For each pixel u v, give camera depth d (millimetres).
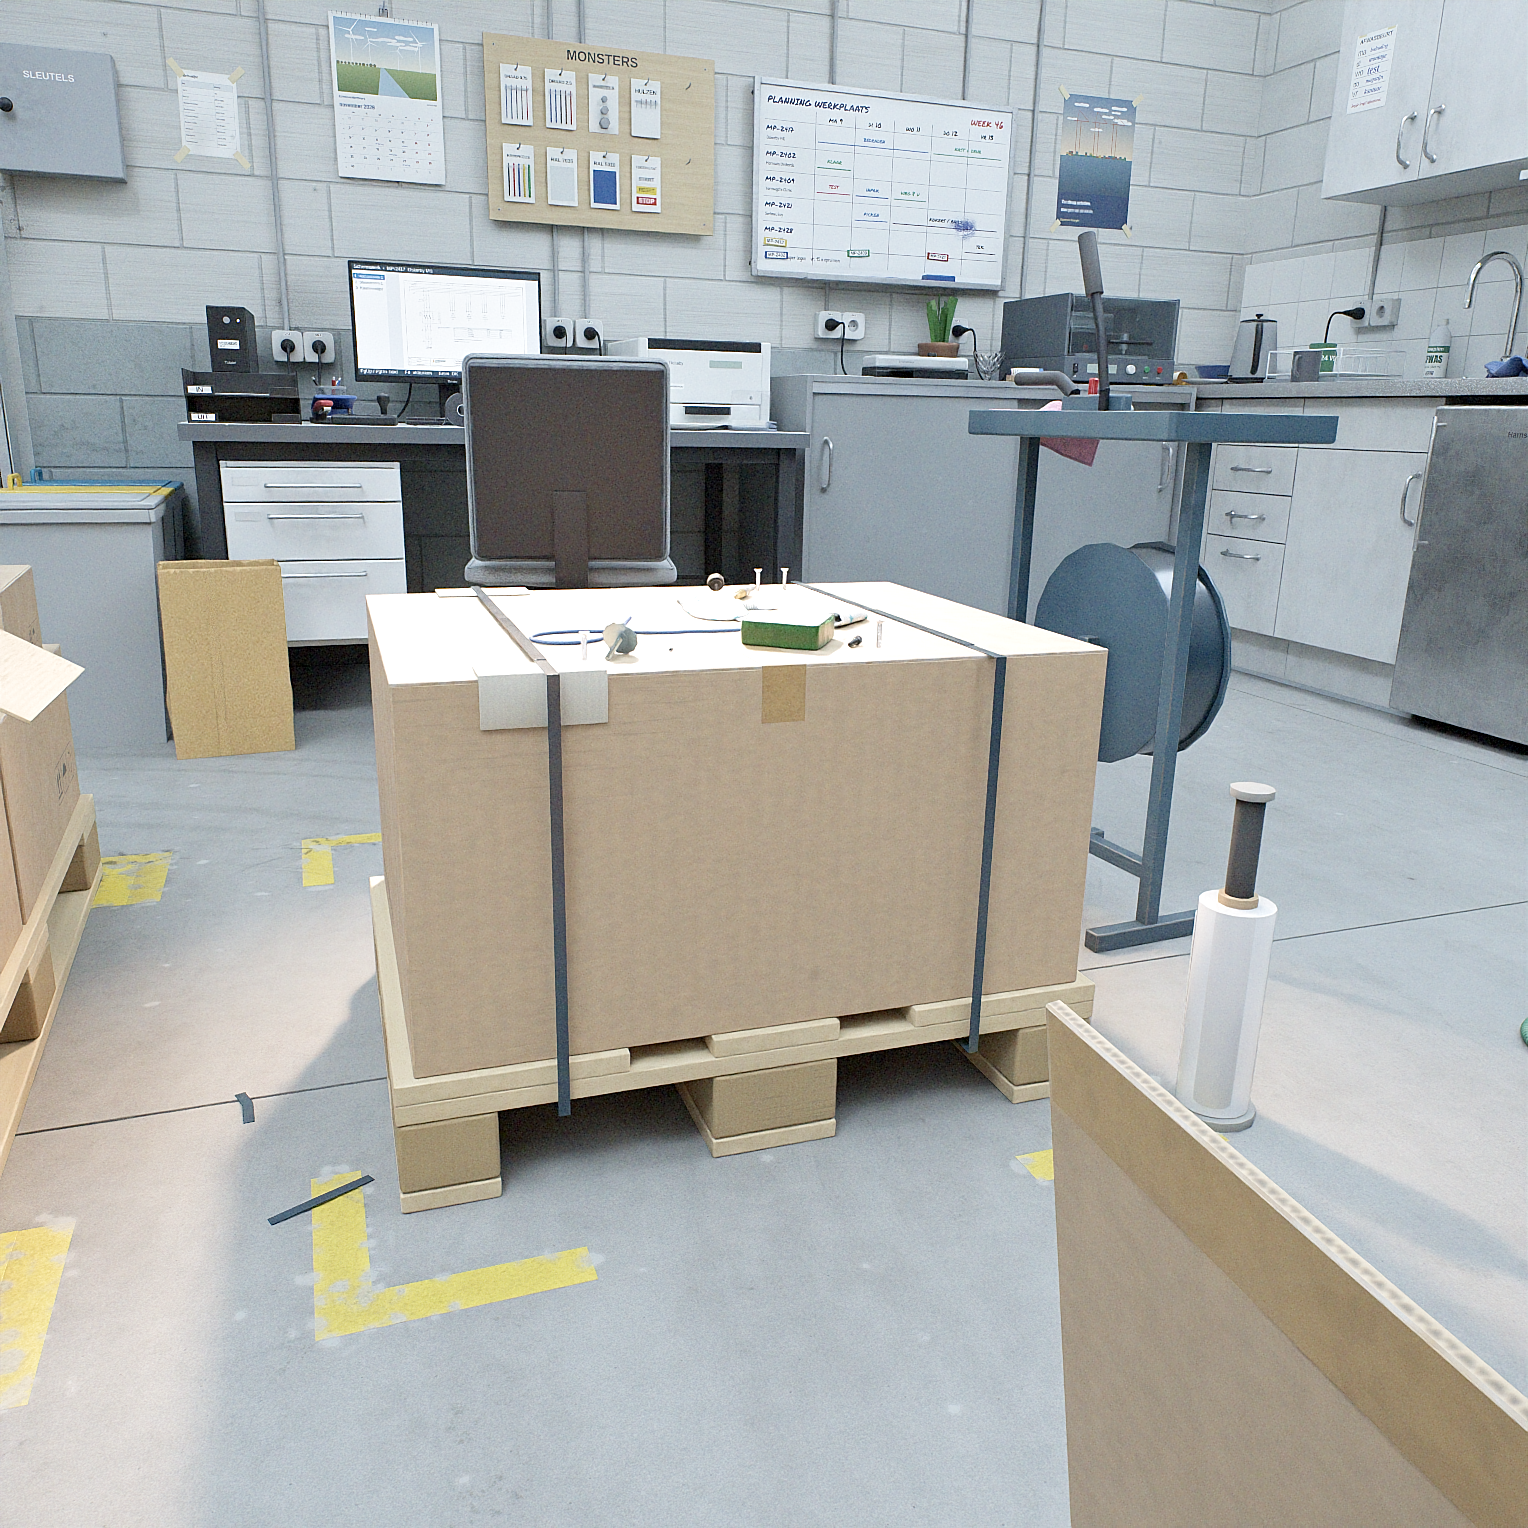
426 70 3551
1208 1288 223
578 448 2597
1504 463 3043
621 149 3765
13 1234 1205
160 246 3449
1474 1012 1732
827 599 1690
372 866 2195
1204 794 2728
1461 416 3145
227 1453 960
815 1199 1287
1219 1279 219
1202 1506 242
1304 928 2010
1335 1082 1539
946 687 1306
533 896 1215
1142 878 1925
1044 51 4179
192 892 2061
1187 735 1983
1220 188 4542
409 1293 1137
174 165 3411
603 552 2681
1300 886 2193
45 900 1645
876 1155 1366
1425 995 1781
